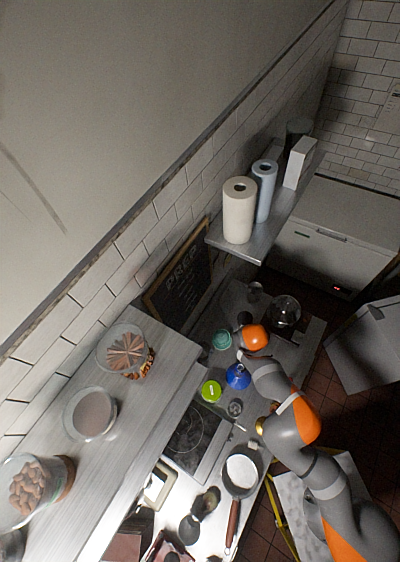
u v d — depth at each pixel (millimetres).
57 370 647
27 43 329
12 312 471
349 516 849
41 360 584
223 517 1174
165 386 671
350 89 1756
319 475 878
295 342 1479
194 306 1325
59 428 644
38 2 322
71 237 513
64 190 458
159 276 884
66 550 532
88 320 668
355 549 824
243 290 1723
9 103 339
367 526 858
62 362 654
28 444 632
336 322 2477
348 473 1267
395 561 819
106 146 494
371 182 2155
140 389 673
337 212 2037
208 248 1146
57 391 681
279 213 1081
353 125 1911
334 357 2218
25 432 641
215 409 1390
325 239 2061
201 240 1039
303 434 881
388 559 812
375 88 1685
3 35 307
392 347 1511
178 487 1240
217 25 616
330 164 2220
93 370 707
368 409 2107
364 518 877
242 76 811
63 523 553
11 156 366
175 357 706
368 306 1633
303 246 2252
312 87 1552
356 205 2056
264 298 1682
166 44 513
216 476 1249
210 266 1276
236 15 661
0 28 302
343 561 834
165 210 758
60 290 545
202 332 1605
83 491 578
